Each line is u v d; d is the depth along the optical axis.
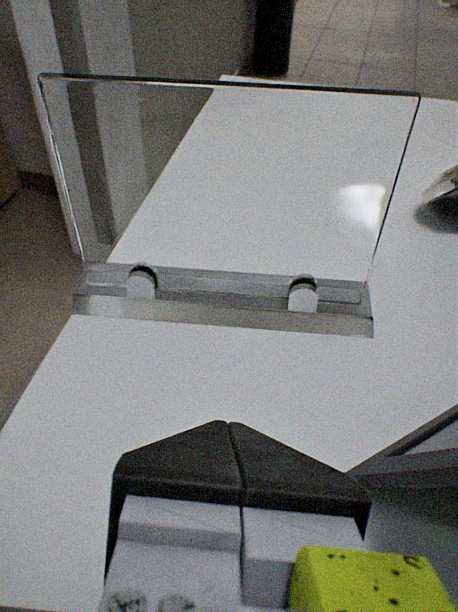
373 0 3.840
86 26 1.169
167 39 1.634
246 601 0.087
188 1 1.736
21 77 1.582
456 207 0.487
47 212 1.807
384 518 0.274
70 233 1.585
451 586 0.250
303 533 0.092
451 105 0.653
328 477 0.108
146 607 0.077
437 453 0.225
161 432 0.310
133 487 0.097
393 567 0.078
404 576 0.077
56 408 0.321
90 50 1.208
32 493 0.281
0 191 1.763
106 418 0.316
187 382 0.337
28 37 1.160
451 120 0.622
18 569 0.253
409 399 0.330
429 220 0.471
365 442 0.307
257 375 0.342
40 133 1.715
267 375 0.342
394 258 0.431
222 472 0.103
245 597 0.086
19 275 1.568
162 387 0.334
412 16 3.564
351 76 2.745
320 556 0.079
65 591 0.247
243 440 0.134
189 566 0.086
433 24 3.442
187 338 0.364
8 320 1.434
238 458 0.118
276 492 0.098
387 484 0.241
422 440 0.279
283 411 0.322
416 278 0.413
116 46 1.325
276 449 0.128
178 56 1.758
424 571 0.078
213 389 0.333
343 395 0.331
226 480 0.099
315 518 0.097
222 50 2.245
